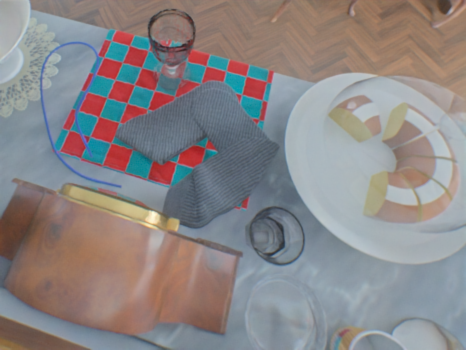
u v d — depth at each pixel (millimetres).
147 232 363
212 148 620
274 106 662
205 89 664
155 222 392
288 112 656
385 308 512
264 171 589
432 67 1775
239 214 569
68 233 345
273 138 632
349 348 425
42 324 436
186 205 568
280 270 532
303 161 515
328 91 569
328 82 568
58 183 587
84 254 335
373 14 1931
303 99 552
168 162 607
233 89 676
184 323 450
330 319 504
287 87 681
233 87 678
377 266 537
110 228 348
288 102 666
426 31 1882
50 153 611
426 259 446
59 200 372
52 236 349
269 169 605
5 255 486
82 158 607
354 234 468
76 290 321
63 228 350
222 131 625
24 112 647
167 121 632
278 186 592
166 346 486
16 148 614
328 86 568
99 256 336
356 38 1852
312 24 1890
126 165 603
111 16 1890
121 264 340
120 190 584
